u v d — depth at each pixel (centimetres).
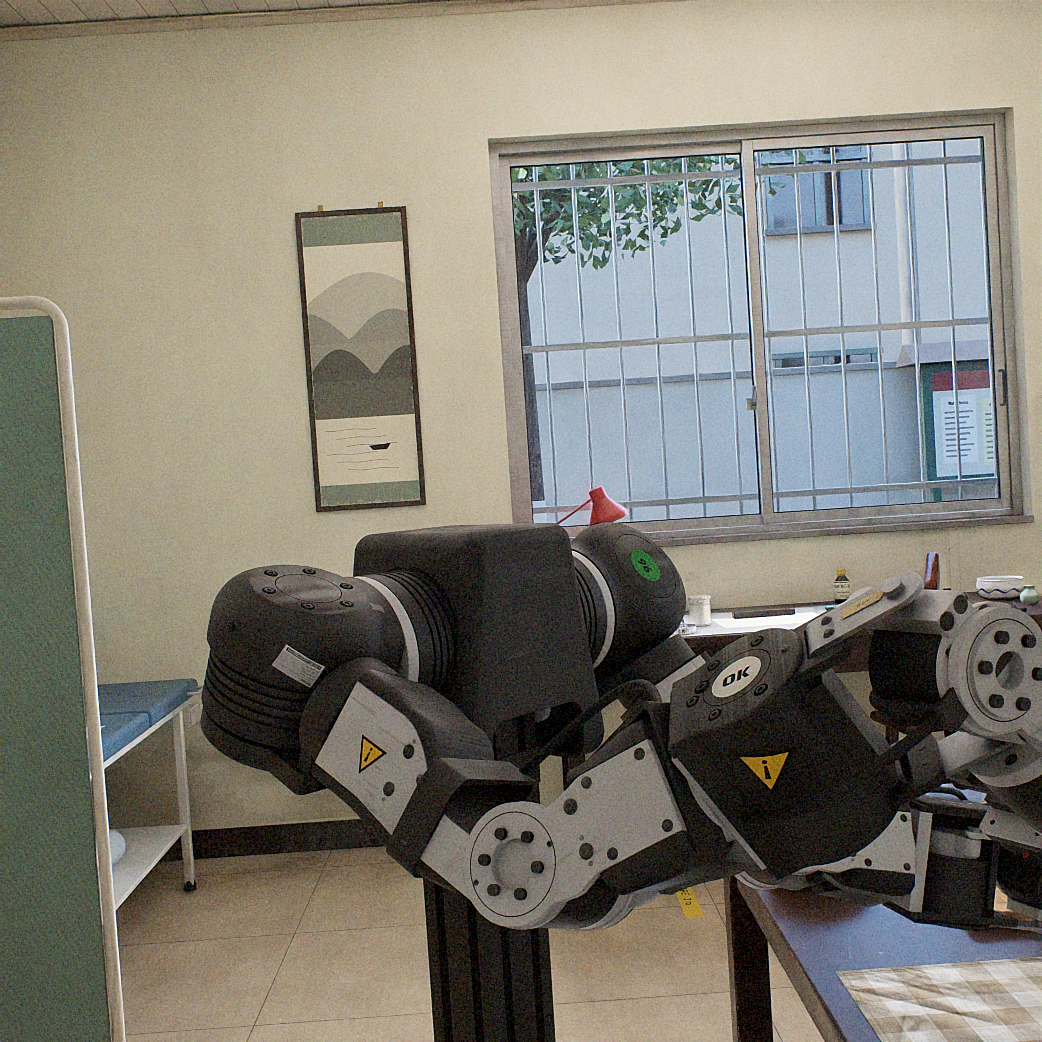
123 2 411.7
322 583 76.0
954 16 433.8
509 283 446.3
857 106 434.5
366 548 86.5
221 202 431.9
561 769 442.7
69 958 224.7
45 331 219.8
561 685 86.1
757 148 442.9
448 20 430.7
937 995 124.5
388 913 373.9
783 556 440.8
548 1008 89.1
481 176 433.2
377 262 433.0
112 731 333.5
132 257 432.2
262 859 435.6
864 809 56.2
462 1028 87.0
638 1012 296.1
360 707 68.6
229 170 431.5
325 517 437.3
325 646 71.0
